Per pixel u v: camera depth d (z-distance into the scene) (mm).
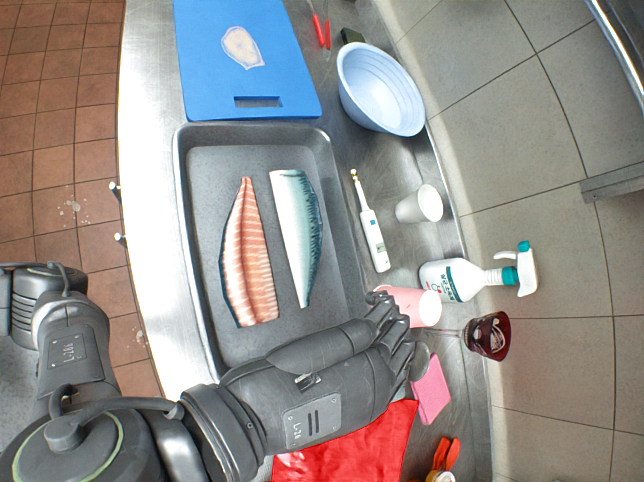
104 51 1010
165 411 111
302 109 485
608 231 325
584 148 336
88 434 77
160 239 342
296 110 478
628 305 303
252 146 433
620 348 314
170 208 356
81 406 95
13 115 765
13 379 513
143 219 334
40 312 197
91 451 70
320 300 445
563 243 398
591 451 342
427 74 573
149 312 318
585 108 318
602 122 300
